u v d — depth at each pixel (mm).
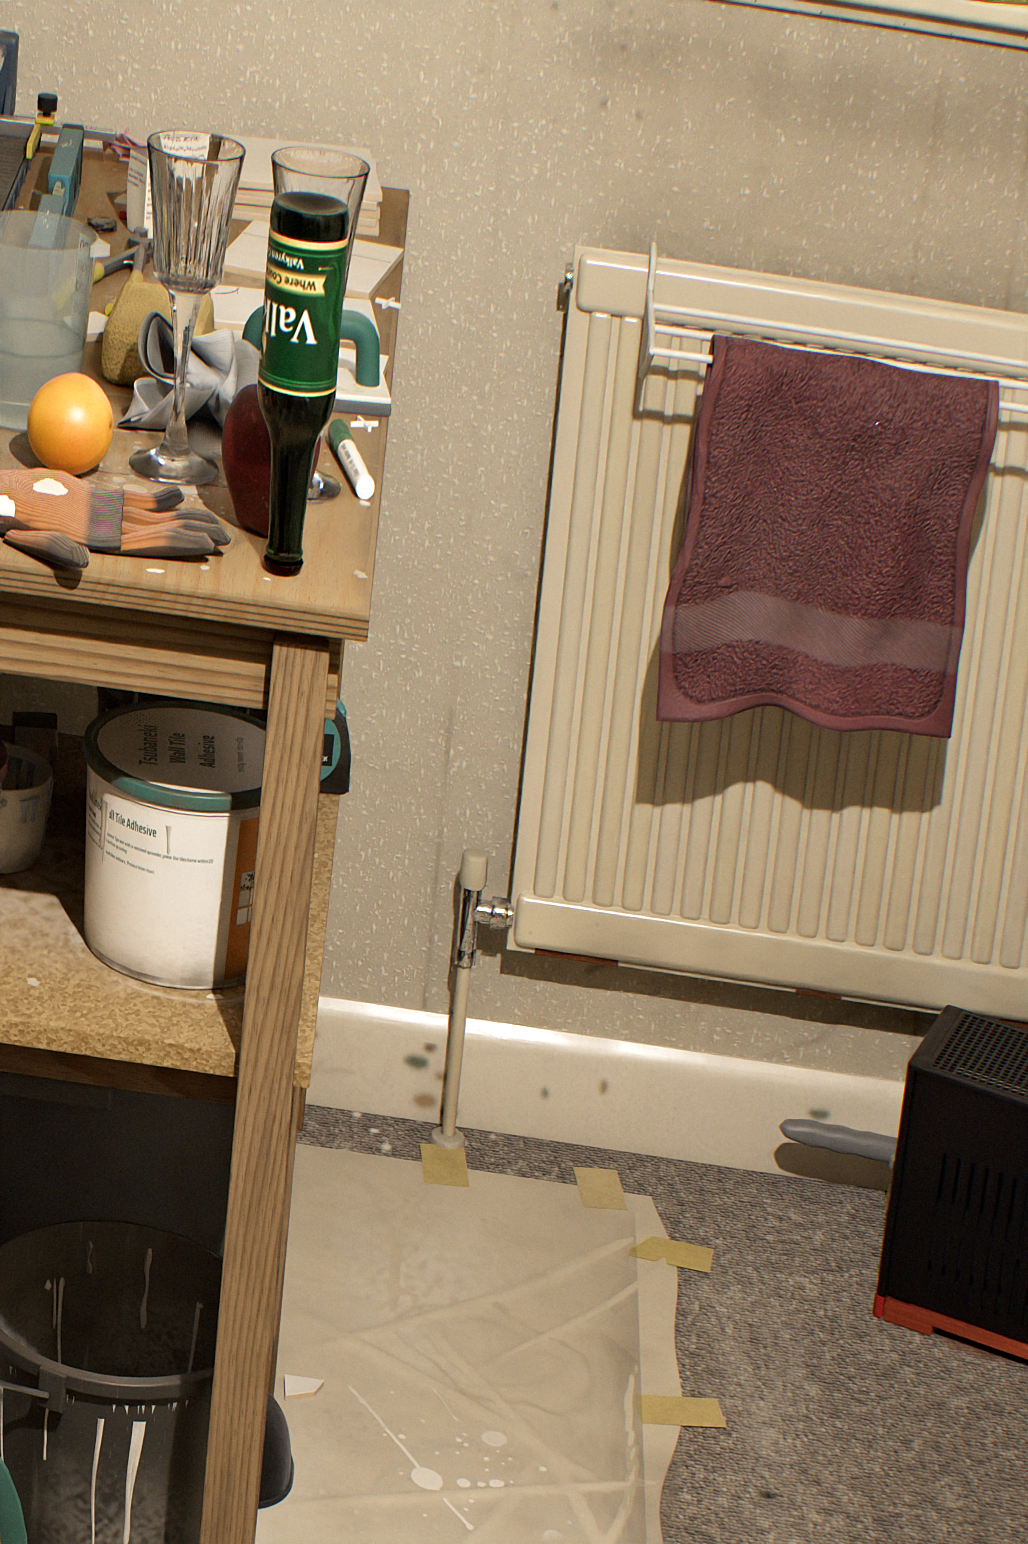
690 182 4106
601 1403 3982
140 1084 3300
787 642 4013
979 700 4176
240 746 3367
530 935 4316
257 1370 3313
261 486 3193
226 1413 3327
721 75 4067
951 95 4043
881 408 3923
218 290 3740
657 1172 4396
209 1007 3315
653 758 4240
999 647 4156
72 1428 3460
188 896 3306
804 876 4262
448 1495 3816
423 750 4332
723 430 3944
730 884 4273
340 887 4391
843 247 4106
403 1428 3914
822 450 3948
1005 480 4101
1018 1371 4104
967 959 4271
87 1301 3669
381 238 3958
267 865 3190
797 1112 4391
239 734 3388
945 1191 4104
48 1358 3670
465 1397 3964
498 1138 4429
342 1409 3934
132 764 3317
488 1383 3995
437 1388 3976
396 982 4417
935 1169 4103
